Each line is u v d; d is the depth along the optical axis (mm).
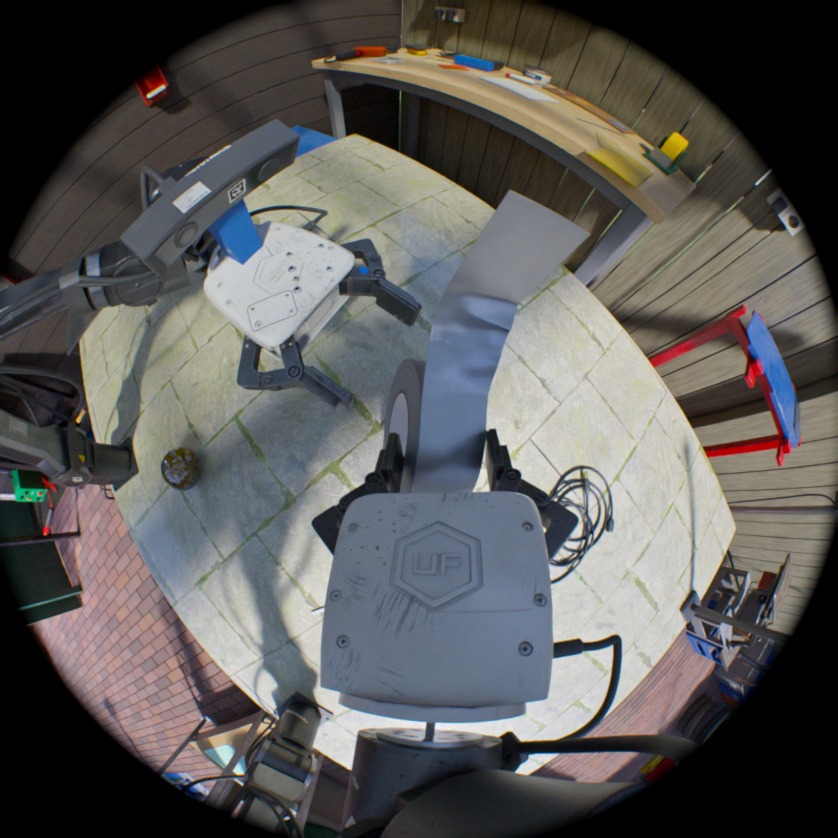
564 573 354
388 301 213
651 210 324
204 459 365
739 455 778
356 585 100
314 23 330
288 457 373
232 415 380
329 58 462
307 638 320
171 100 334
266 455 372
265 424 380
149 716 638
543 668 65
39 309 81
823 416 288
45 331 538
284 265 175
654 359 644
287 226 182
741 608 587
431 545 112
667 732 695
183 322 409
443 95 444
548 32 268
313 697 295
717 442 890
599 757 711
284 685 296
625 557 359
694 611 310
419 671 69
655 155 340
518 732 285
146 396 378
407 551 111
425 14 371
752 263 382
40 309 82
